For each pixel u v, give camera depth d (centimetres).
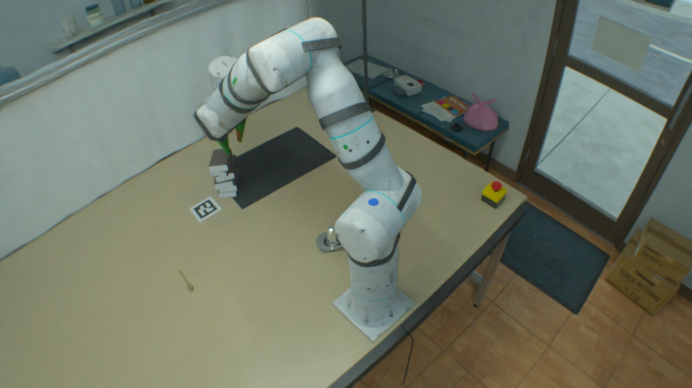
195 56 154.4
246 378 98.3
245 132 179.2
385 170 83.6
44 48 156.8
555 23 182.6
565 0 171.3
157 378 97.0
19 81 104.3
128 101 142.1
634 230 201.4
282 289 119.0
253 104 86.8
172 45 143.9
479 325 191.8
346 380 98.1
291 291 118.4
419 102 258.4
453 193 145.6
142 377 96.9
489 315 195.4
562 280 206.0
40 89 112.8
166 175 160.1
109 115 139.5
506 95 235.6
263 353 103.8
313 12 179.6
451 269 121.7
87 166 142.4
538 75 209.4
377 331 106.9
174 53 146.4
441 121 240.8
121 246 132.4
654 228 174.6
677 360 160.8
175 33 141.9
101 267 125.4
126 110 143.3
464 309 199.2
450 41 247.5
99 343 103.8
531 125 231.9
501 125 237.8
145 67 141.1
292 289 118.9
